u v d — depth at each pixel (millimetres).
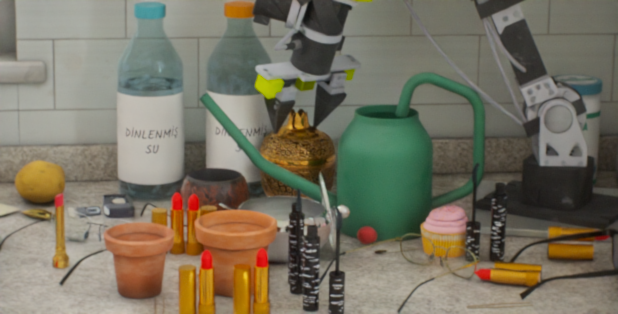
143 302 1885
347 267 2014
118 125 2264
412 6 2369
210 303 1835
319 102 2251
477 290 1941
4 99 2328
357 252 2070
